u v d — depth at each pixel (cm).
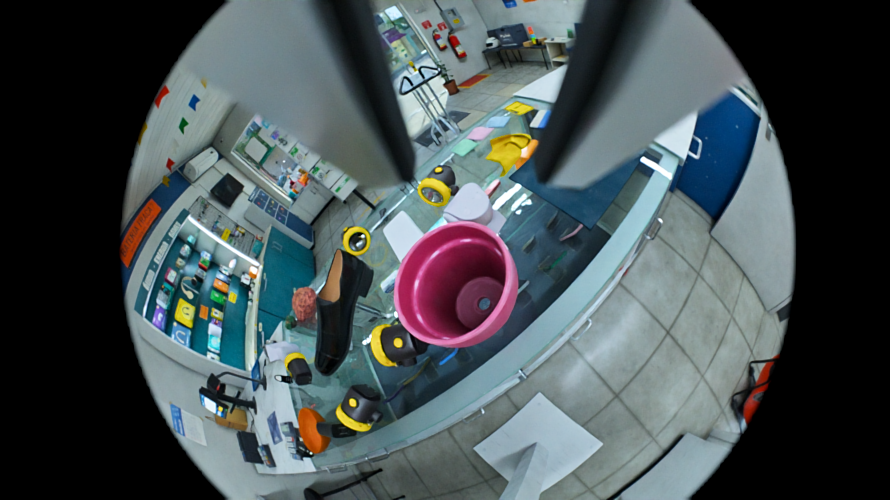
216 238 104.5
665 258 87.7
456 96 315.0
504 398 99.0
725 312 47.4
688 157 70.6
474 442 90.8
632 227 26.9
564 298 28.0
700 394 38.1
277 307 138.8
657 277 86.9
